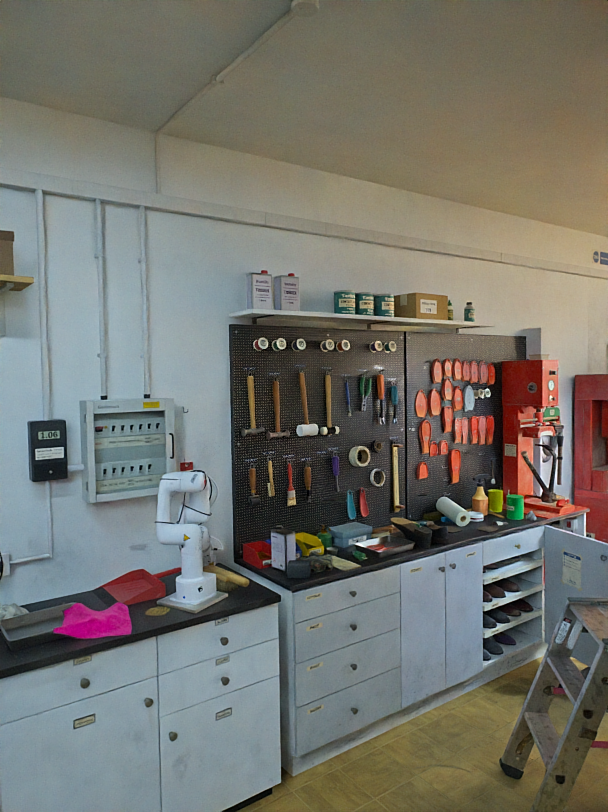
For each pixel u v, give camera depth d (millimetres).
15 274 2258
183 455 2673
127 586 2463
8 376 2254
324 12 1730
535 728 2388
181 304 2648
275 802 2407
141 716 2056
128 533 2538
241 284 2820
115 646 1976
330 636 2578
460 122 2504
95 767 1969
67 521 2392
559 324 4348
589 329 4583
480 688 3253
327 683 2575
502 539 3255
